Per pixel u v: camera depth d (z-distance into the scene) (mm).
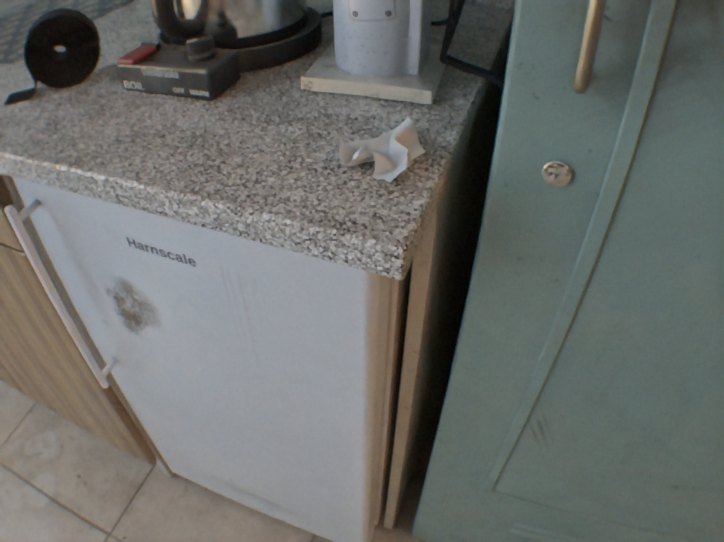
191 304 566
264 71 549
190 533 1021
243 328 556
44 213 572
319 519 899
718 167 310
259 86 522
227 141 443
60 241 598
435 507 825
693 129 303
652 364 449
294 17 557
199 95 498
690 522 596
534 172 377
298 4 555
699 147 309
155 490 1090
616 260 396
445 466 716
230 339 582
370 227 357
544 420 564
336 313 477
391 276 360
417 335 582
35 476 1095
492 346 517
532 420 572
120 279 595
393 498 909
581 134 342
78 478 1100
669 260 374
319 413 617
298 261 450
